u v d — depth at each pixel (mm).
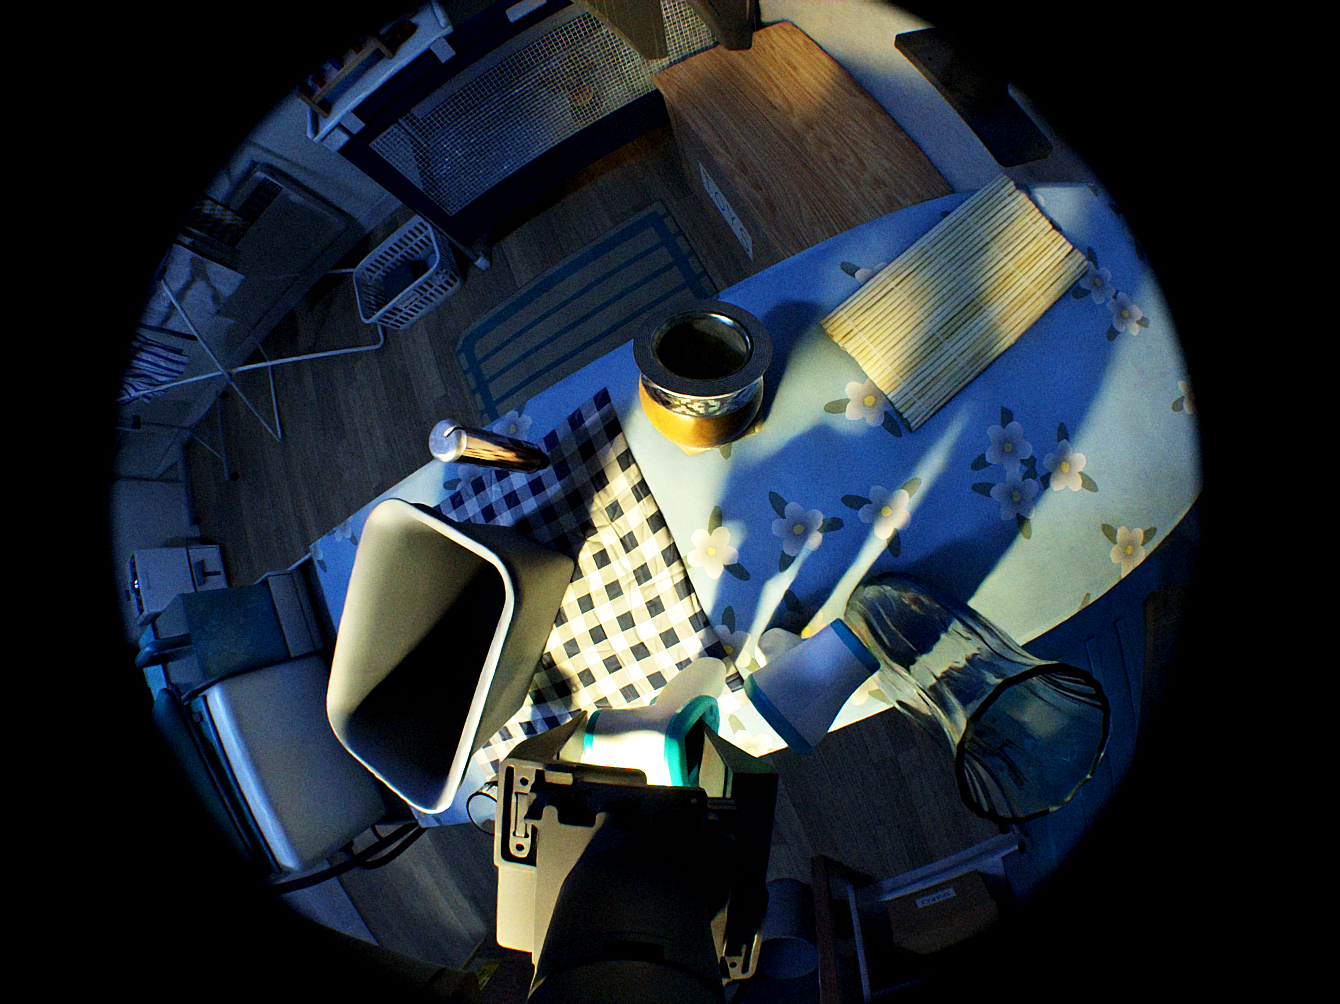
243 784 328
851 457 325
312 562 506
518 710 374
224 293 999
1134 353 262
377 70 683
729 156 813
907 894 969
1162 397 254
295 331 1752
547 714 384
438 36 646
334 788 404
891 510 317
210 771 324
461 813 410
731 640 345
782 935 913
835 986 659
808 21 743
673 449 360
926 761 1074
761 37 795
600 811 138
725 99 816
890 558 317
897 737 1100
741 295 349
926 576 309
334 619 458
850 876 1107
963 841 1024
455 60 729
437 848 1492
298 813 348
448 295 1481
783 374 339
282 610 451
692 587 353
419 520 282
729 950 139
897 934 844
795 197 779
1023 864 830
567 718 379
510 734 393
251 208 1185
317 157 1195
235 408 1882
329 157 1225
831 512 328
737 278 1242
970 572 300
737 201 903
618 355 374
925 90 603
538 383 1390
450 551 335
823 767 1148
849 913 1098
